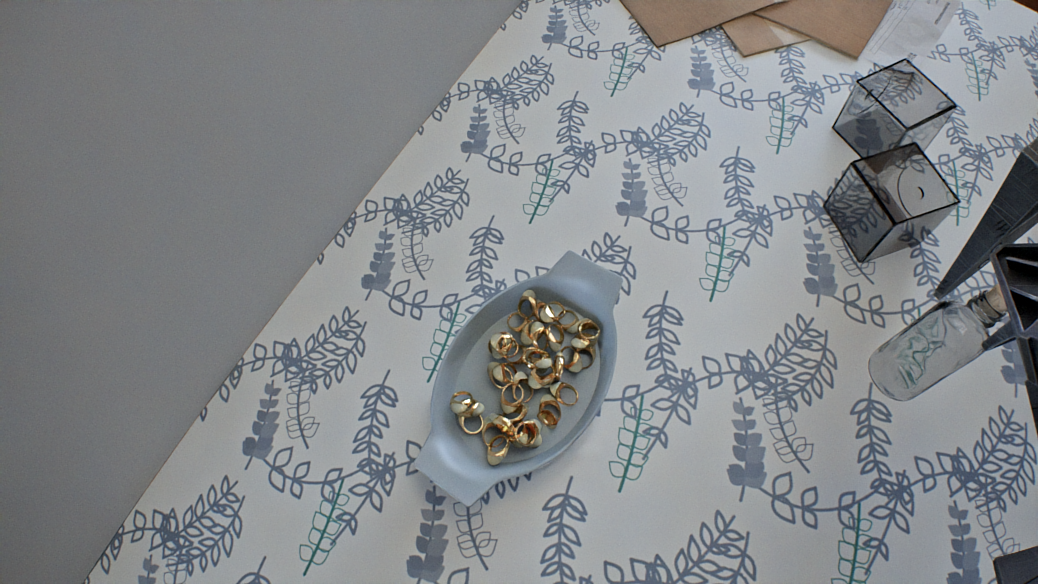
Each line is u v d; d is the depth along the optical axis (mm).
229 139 454
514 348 541
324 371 562
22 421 380
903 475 448
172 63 379
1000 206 266
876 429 469
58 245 359
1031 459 433
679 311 543
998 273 235
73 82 323
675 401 505
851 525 438
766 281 545
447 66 688
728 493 464
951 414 464
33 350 370
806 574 427
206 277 495
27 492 404
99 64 333
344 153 590
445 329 566
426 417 528
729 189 597
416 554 474
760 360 511
